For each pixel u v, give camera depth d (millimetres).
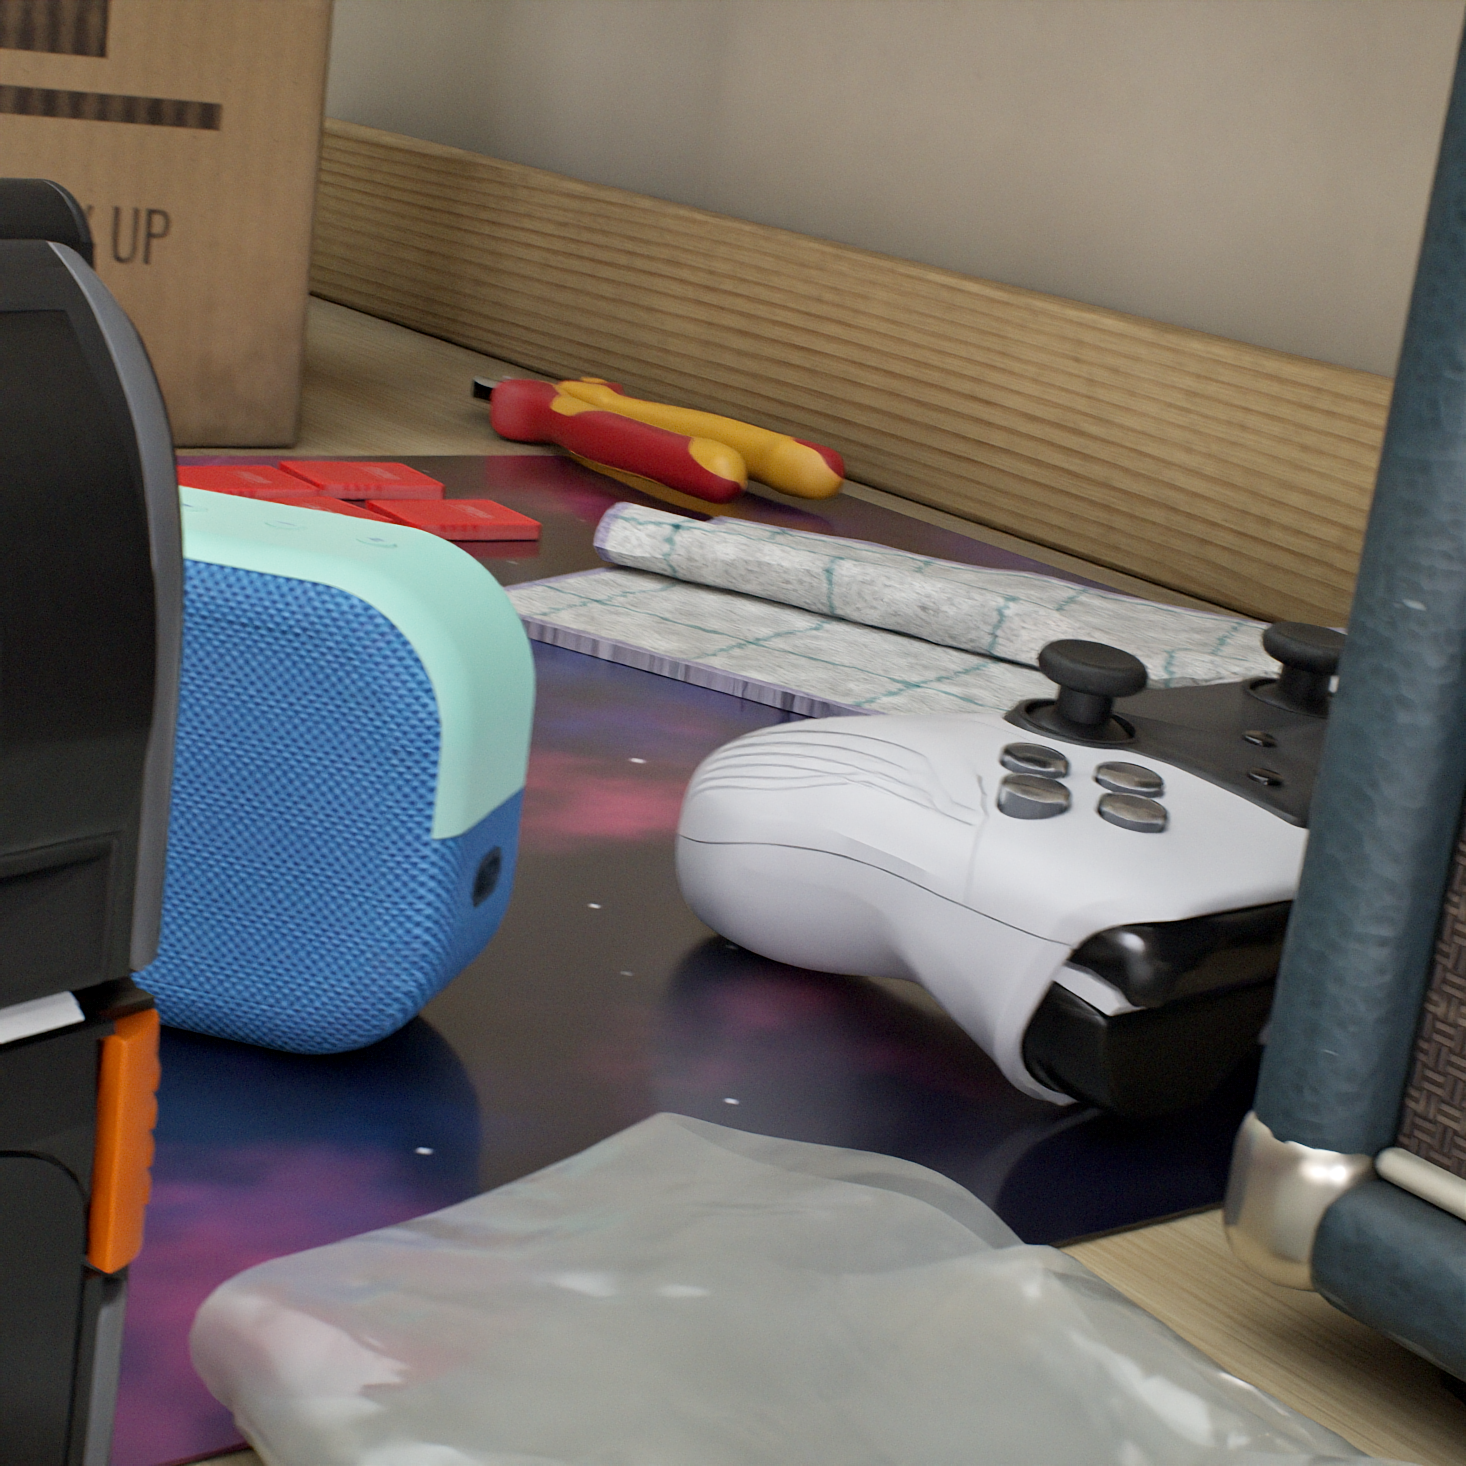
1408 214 762
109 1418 226
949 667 642
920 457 866
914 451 868
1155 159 833
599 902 466
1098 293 855
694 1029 416
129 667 200
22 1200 210
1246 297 809
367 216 1111
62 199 214
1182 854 390
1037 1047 391
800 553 676
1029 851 388
